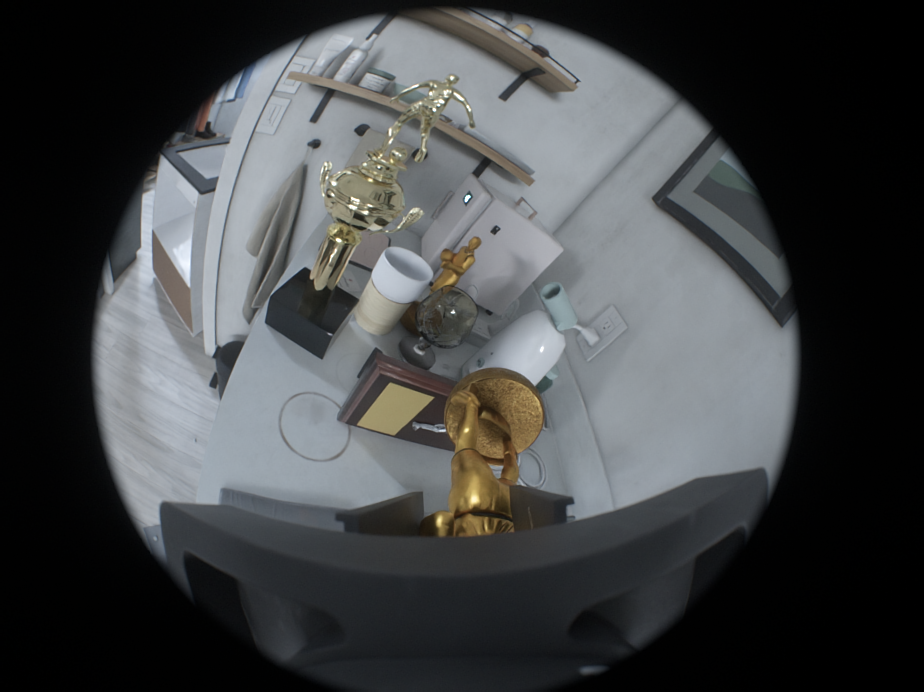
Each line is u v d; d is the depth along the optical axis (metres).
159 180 0.576
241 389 0.275
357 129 0.485
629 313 0.496
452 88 0.176
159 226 0.769
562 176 0.645
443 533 0.091
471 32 0.276
